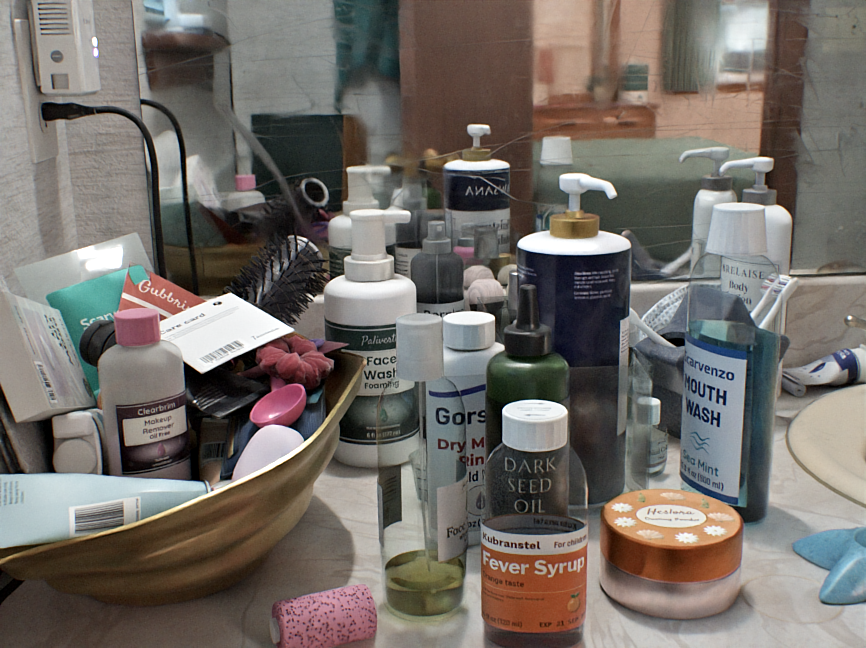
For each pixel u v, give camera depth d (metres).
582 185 0.792
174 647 0.655
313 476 0.690
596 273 0.779
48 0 0.909
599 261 0.778
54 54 0.918
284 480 0.655
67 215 1.053
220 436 0.779
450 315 0.763
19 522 0.599
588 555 0.764
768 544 0.776
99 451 0.700
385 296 0.892
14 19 0.906
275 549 0.782
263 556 0.729
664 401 0.994
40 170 0.965
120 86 1.052
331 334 0.914
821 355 1.167
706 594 0.670
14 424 0.653
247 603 0.706
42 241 0.963
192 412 0.790
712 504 0.722
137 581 0.640
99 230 1.085
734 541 0.674
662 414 0.999
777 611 0.684
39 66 0.922
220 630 0.673
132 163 1.071
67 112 0.956
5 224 0.860
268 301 0.841
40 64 0.921
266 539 0.686
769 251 1.047
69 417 0.687
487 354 0.747
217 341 0.759
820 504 0.843
